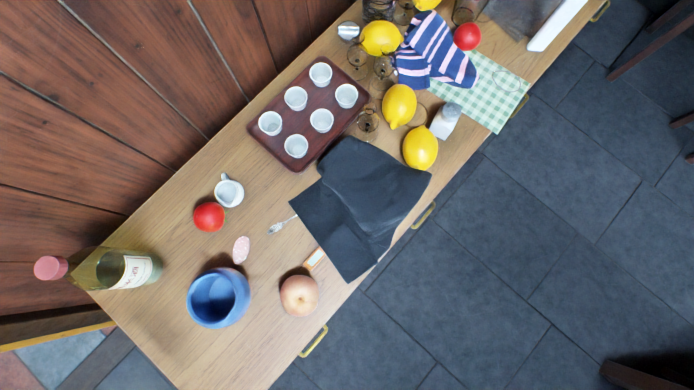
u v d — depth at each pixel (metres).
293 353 0.714
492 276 1.599
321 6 0.839
